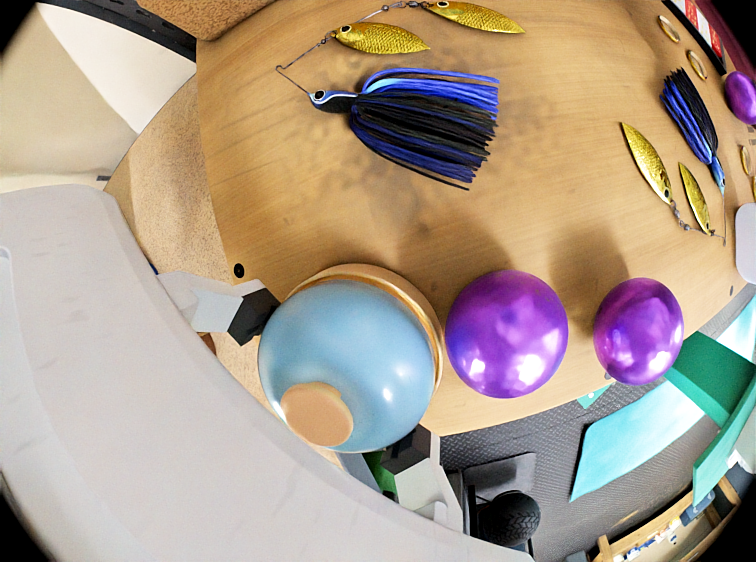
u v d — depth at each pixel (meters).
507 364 0.058
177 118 0.232
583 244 0.083
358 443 0.071
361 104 0.084
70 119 0.143
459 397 0.106
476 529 0.572
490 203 0.090
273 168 0.108
